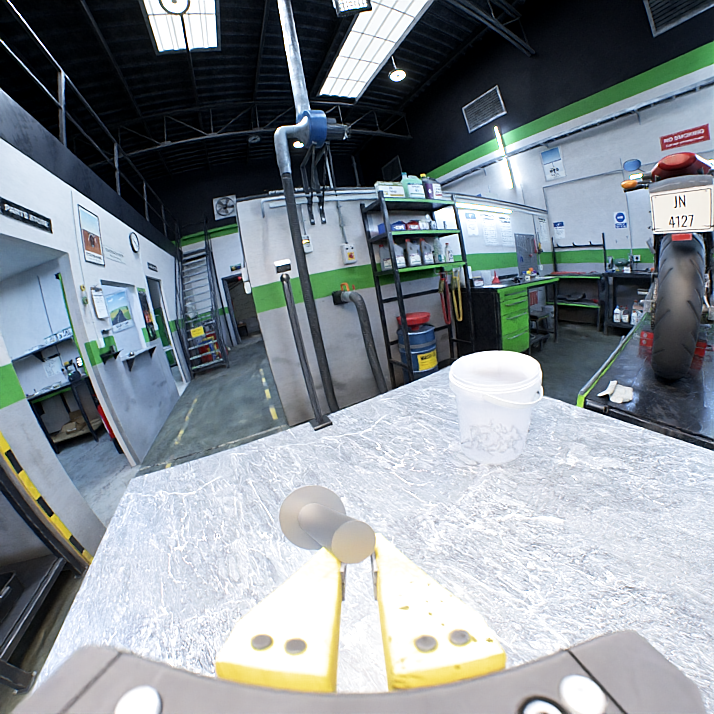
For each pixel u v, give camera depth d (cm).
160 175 536.0
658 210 42.1
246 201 174.7
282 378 217.0
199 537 38.4
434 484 46.6
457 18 220.1
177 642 18.6
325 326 224.7
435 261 228.6
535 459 44.6
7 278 176.7
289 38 128.9
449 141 457.8
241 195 671.2
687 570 13.3
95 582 24.2
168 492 51.6
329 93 421.1
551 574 22.4
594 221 275.9
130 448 178.2
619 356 96.6
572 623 15.5
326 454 63.1
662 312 52.6
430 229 207.1
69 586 62.1
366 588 28.2
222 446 206.5
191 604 24.6
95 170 366.4
